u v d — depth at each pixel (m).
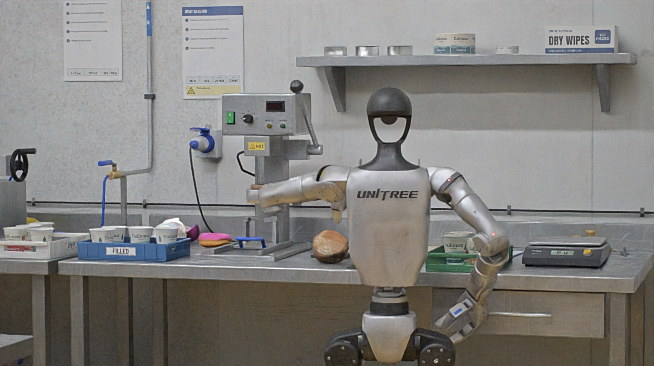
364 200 3.724
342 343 3.778
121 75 5.018
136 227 4.480
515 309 3.995
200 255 4.343
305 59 4.636
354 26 4.794
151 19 4.982
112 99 5.036
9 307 5.185
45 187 5.122
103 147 5.055
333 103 4.827
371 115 3.790
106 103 5.043
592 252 4.111
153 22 4.981
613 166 4.595
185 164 4.978
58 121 5.095
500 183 4.693
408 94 4.758
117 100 5.032
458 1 4.697
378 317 3.755
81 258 4.360
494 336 4.725
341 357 3.784
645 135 4.563
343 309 4.856
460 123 4.717
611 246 4.540
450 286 4.008
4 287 5.186
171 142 4.987
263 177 4.521
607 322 3.992
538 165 4.657
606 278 3.894
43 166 5.120
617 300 3.914
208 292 4.980
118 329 4.951
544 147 4.649
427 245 3.738
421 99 4.747
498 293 4.005
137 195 5.031
